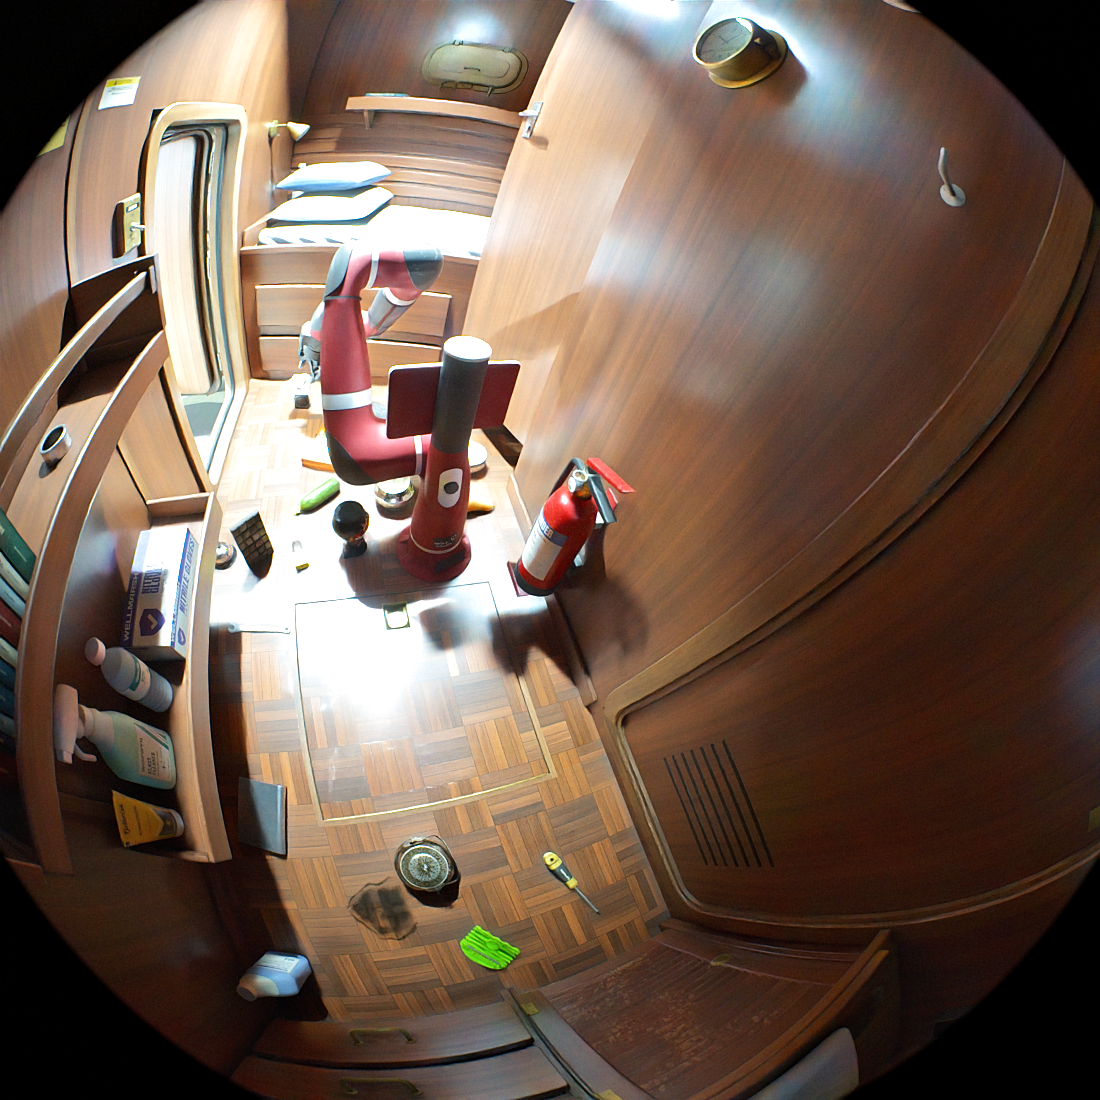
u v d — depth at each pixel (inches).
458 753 30.45
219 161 18.55
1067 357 3.50
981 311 6.57
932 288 8.22
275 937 13.89
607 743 33.86
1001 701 6.95
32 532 5.53
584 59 18.18
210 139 15.69
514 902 23.21
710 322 19.58
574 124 23.64
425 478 33.22
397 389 25.03
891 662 12.17
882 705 12.31
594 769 32.91
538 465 42.37
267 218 35.78
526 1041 9.24
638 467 27.33
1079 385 3.30
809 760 15.58
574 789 31.23
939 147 4.16
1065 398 4.12
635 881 26.51
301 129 26.60
